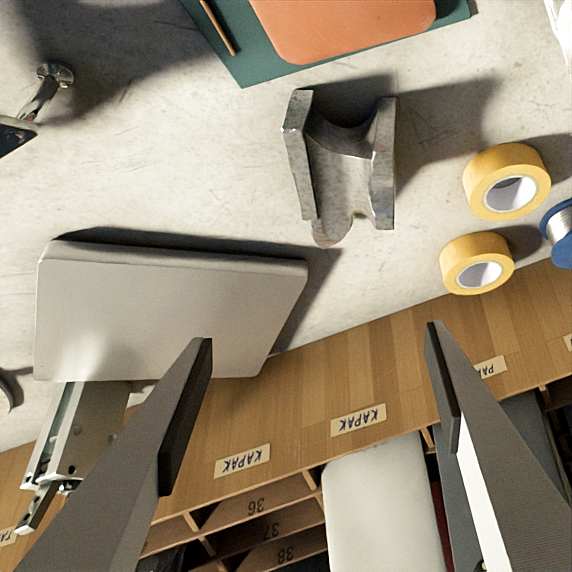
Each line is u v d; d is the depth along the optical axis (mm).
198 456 368
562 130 314
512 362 361
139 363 343
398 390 366
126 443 87
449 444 103
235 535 366
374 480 349
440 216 341
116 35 209
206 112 243
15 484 385
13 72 208
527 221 370
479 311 393
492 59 264
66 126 230
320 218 272
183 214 284
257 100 246
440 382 113
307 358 400
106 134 238
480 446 94
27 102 192
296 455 352
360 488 348
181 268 289
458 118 286
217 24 211
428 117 280
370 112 268
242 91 241
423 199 325
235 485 348
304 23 212
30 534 358
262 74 234
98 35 207
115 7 201
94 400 354
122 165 252
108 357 329
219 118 248
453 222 349
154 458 85
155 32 212
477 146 305
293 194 294
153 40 214
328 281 360
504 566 76
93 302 290
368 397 368
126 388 380
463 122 289
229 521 353
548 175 309
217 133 253
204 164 264
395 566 323
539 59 272
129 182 260
